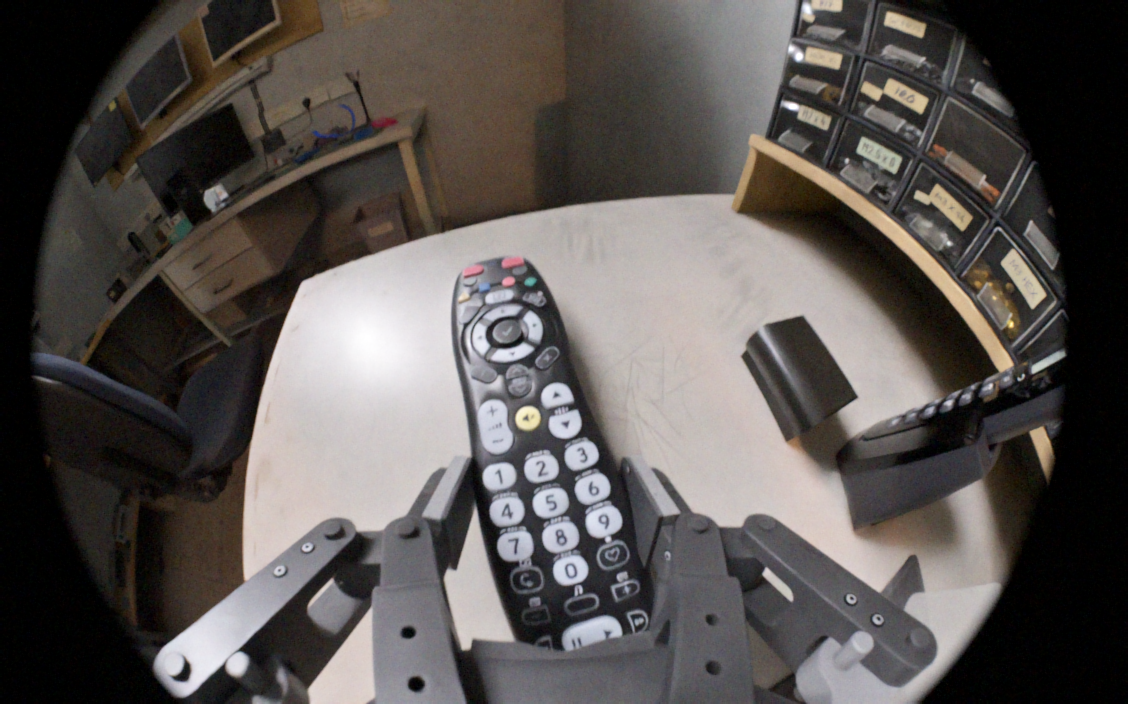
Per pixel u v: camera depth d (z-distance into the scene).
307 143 0.768
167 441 0.204
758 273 0.193
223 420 0.404
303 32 0.466
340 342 0.163
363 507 0.102
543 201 1.607
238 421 0.416
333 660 0.052
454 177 1.324
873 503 0.064
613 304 0.173
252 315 1.014
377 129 0.651
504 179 1.425
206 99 0.388
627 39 0.574
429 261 0.210
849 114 0.096
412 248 0.224
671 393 0.135
